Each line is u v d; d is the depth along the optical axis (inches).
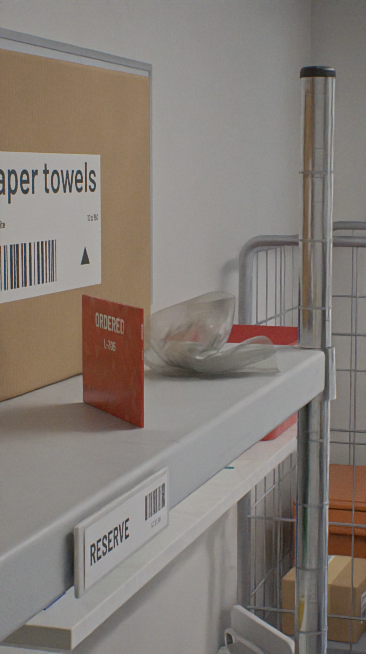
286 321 125.03
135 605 86.06
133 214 35.92
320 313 37.73
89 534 19.86
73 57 71.99
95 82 33.12
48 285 30.97
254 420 30.17
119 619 83.20
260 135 112.90
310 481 38.33
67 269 31.95
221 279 102.86
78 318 32.73
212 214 99.80
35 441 24.89
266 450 79.61
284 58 120.28
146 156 36.67
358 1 128.75
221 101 101.00
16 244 29.32
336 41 129.87
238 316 101.30
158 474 22.99
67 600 51.61
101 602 51.40
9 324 29.19
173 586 93.85
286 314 124.92
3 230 28.70
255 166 111.66
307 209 37.45
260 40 111.69
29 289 30.03
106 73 33.76
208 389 30.90
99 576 20.34
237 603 103.94
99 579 20.39
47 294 30.98
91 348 28.44
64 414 27.68
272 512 122.43
